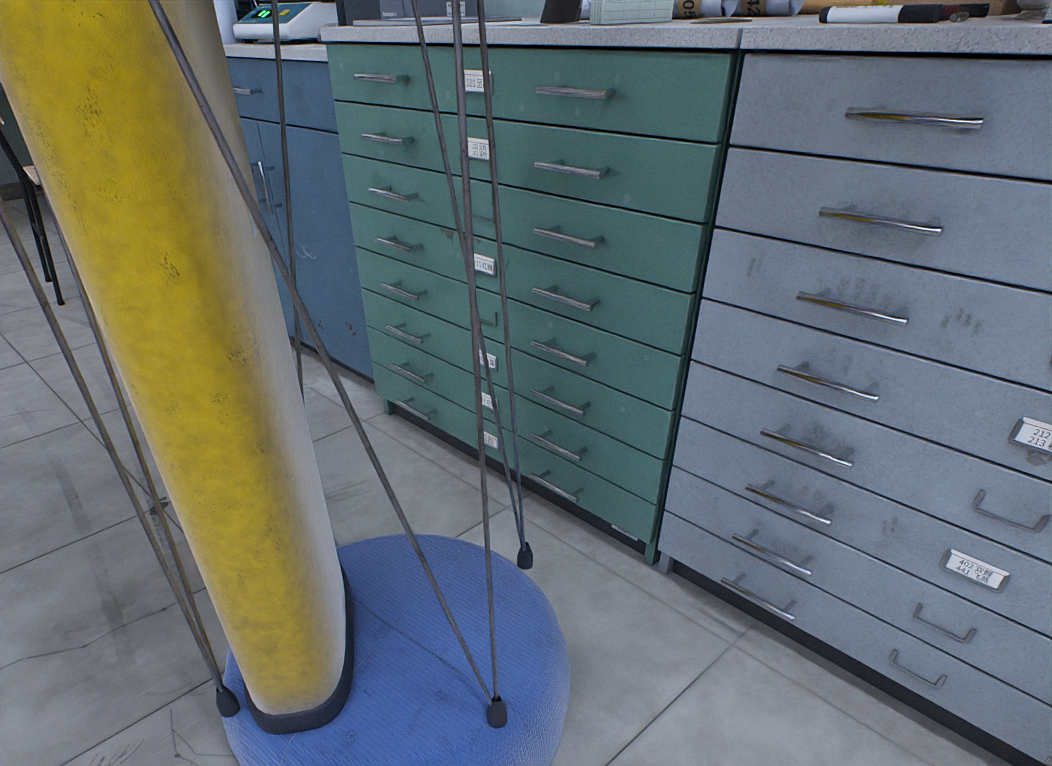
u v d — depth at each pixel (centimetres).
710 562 123.2
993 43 64.8
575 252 114.3
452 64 115.8
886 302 82.2
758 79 81.7
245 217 60.8
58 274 308.3
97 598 135.8
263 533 68.6
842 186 80.2
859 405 90.3
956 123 66.5
